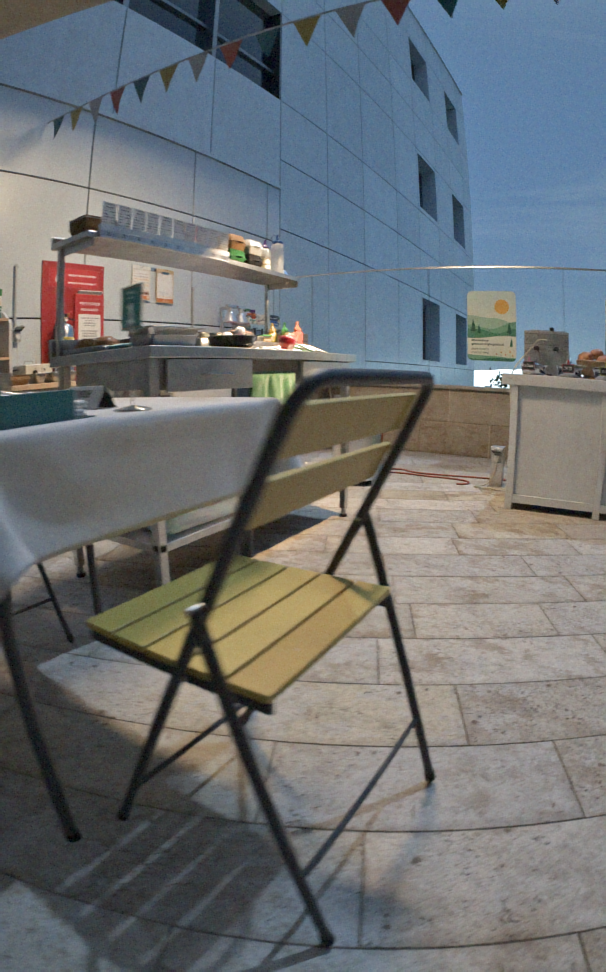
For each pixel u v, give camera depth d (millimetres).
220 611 785
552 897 610
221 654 659
